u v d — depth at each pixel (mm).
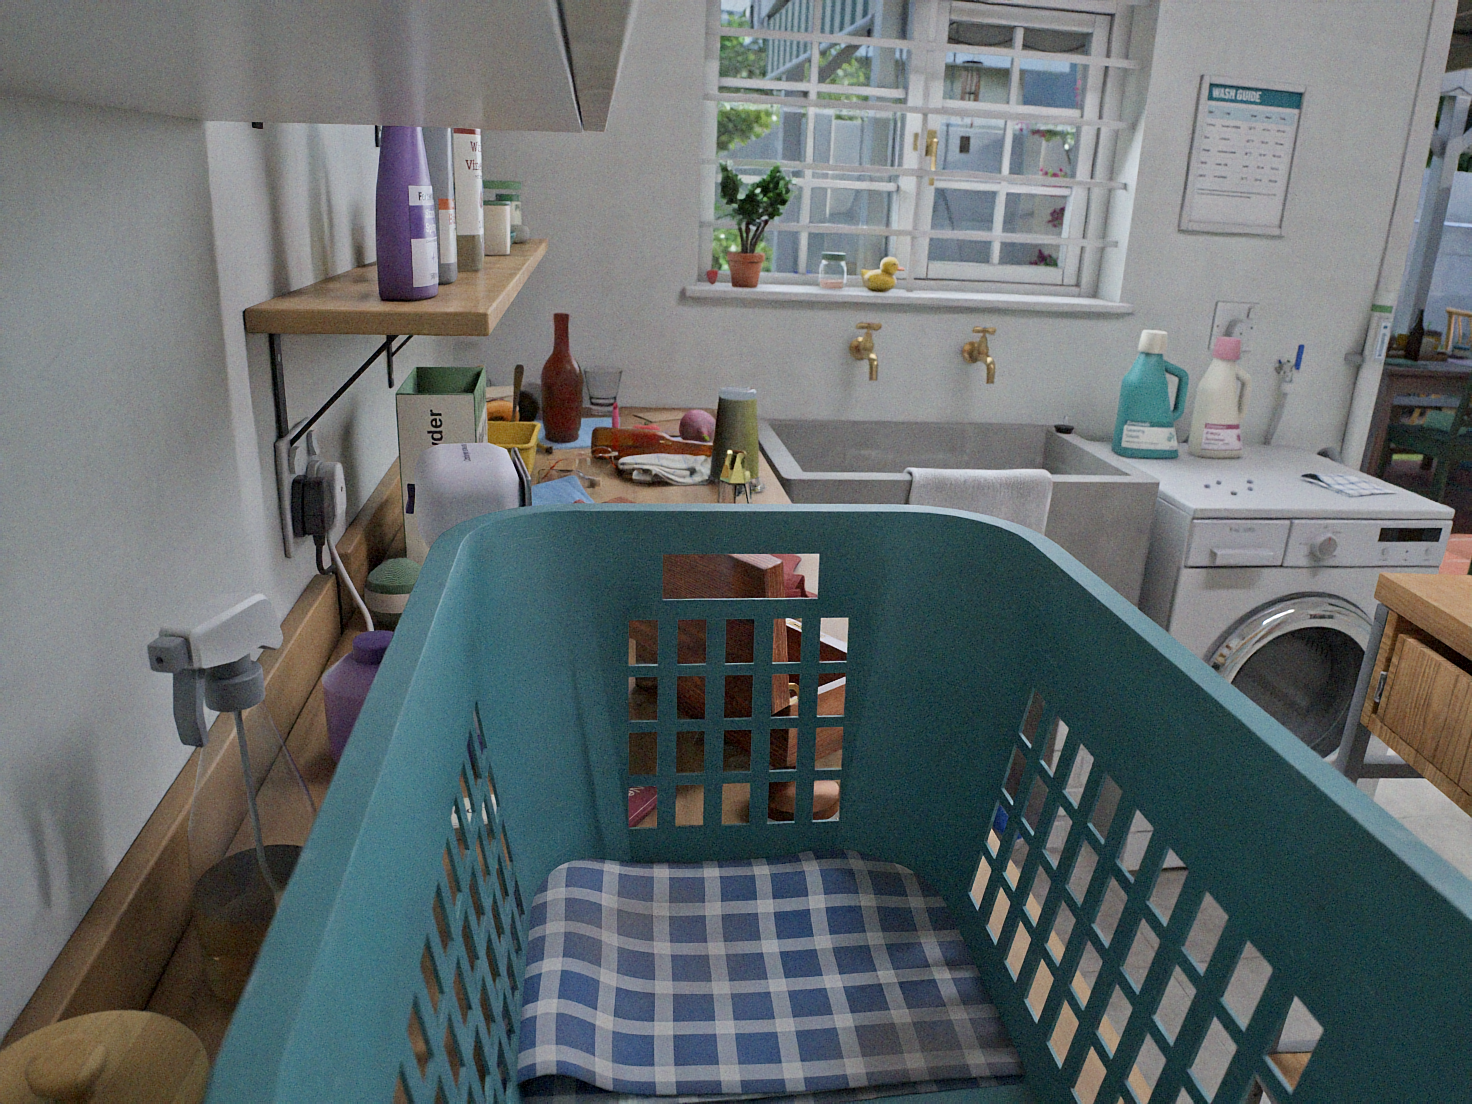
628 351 2337
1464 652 1100
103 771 627
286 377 1024
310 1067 275
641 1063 587
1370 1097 359
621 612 726
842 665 757
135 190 670
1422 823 2515
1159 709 522
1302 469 2337
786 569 1385
